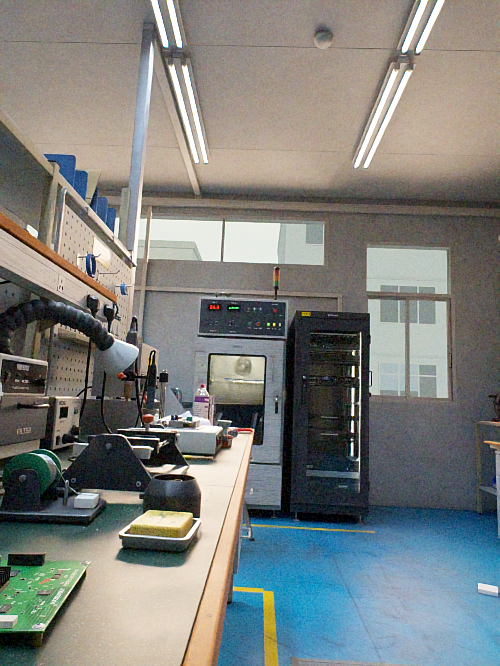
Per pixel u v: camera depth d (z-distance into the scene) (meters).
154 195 4.768
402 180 4.279
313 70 2.911
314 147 3.793
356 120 3.404
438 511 4.123
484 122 3.357
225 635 1.802
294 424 3.605
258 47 2.742
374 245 4.647
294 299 4.566
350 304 4.542
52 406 1.029
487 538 3.332
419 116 3.323
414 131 3.507
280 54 2.789
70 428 1.121
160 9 2.451
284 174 4.270
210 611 0.312
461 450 4.310
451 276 4.559
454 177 4.178
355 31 2.590
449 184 4.313
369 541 3.124
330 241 4.643
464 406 4.368
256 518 3.586
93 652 0.256
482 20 2.477
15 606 0.285
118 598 0.325
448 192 4.474
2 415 0.811
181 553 0.423
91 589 0.337
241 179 4.407
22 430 0.882
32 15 2.585
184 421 1.144
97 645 0.264
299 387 3.646
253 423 2.987
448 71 2.865
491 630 1.945
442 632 1.908
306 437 3.588
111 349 1.056
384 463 4.312
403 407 4.382
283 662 1.635
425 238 4.619
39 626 0.261
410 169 4.073
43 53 2.874
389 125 3.446
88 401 1.540
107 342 1.049
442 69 2.850
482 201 4.633
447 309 4.538
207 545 0.450
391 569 2.612
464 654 1.745
